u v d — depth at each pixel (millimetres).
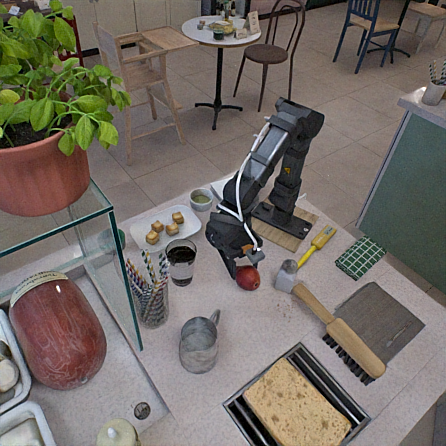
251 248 908
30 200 473
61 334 777
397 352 894
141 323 928
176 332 915
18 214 492
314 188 2707
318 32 5017
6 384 783
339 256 1108
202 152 2964
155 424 769
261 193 1294
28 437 748
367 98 3730
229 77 3936
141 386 867
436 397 831
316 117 858
